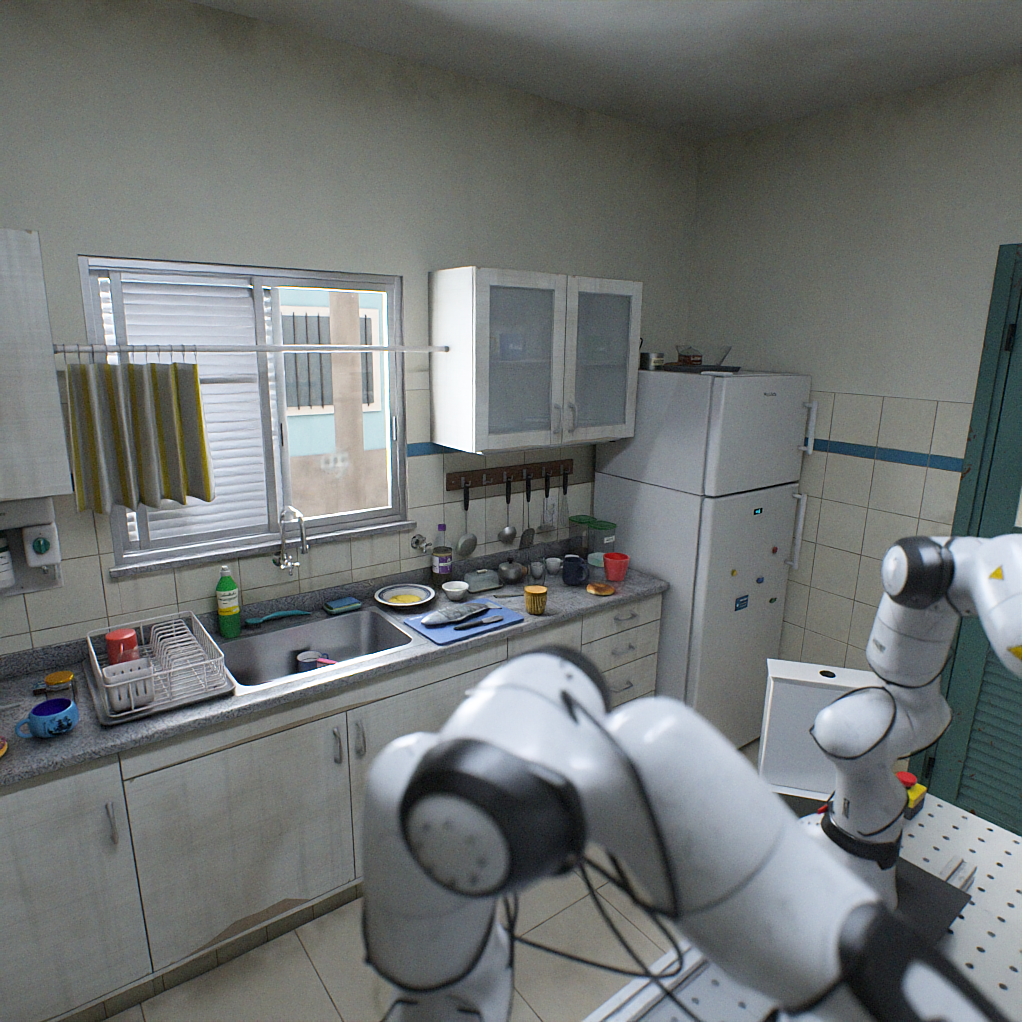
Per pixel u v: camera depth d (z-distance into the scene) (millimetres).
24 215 1756
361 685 2063
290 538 2381
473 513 2821
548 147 2678
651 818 410
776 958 399
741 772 438
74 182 1805
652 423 2809
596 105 2699
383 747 2158
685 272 3286
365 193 2284
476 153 2497
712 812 415
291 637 2315
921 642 1030
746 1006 1048
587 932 2180
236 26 1954
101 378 1871
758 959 404
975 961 1125
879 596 2776
